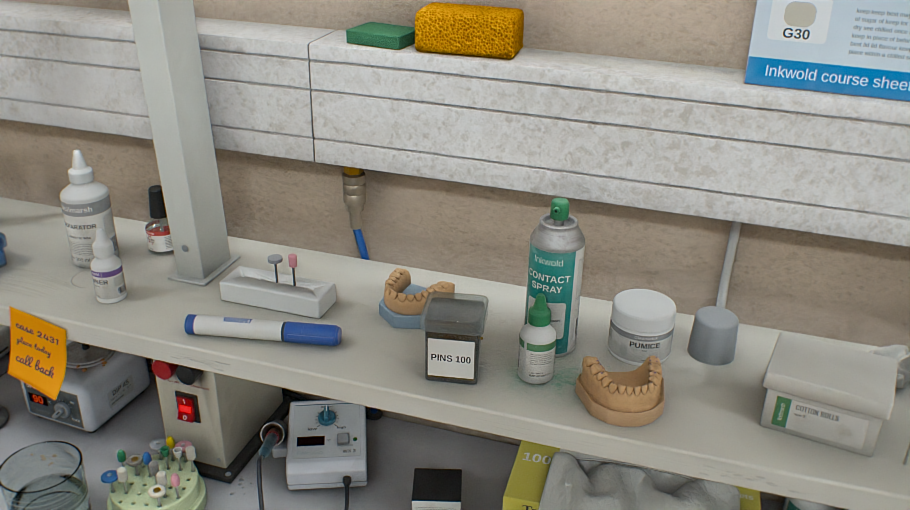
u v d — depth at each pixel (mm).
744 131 687
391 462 929
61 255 891
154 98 760
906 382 713
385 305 789
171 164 790
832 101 657
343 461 878
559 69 713
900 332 779
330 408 928
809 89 671
